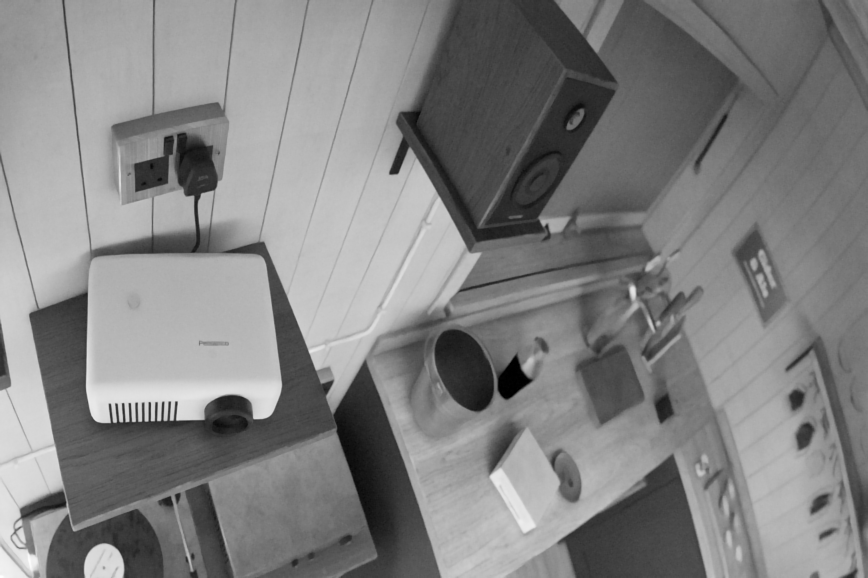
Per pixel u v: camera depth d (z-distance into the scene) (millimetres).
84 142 579
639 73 686
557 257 1251
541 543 1190
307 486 1359
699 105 738
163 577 1314
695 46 551
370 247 935
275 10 482
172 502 1348
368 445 1464
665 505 1389
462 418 1128
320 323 1134
